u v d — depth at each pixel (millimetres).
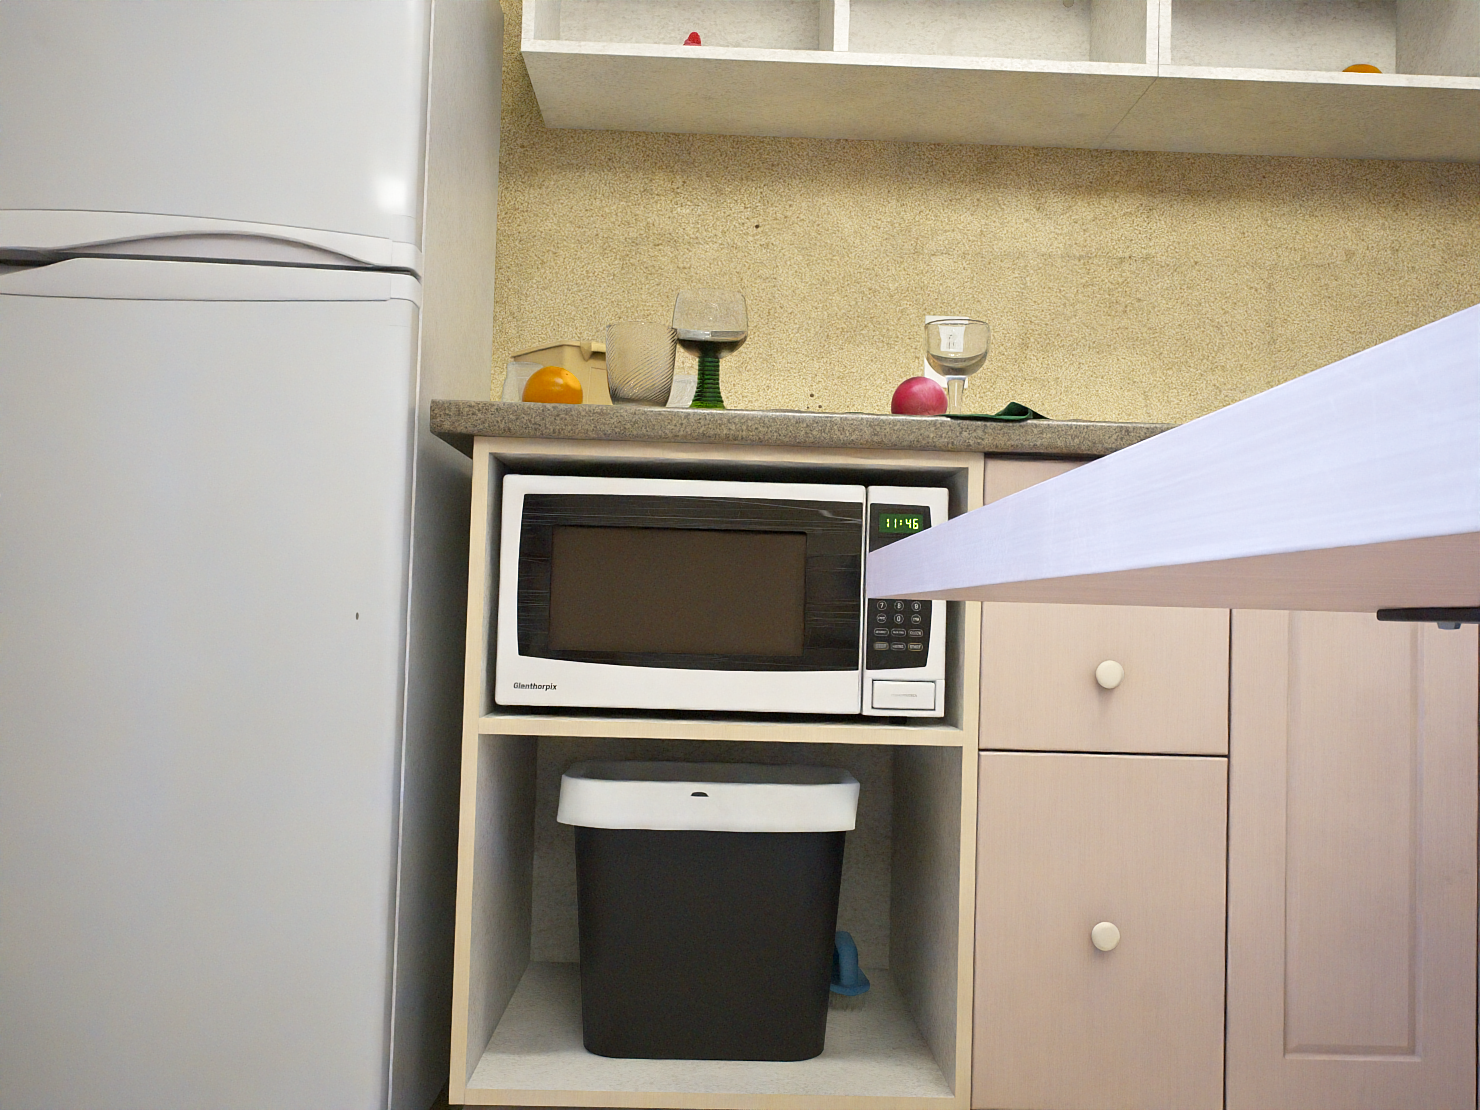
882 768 2236
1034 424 1638
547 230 2275
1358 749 1663
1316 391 206
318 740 1566
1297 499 211
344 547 1578
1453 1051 1649
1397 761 1663
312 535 1574
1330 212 2316
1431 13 2206
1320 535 203
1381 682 1667
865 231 2291
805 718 1776
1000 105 2125
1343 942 1652
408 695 1653
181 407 1564
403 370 1598
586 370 1976
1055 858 1645
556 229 2276
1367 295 2311
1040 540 380
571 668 1660
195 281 1569
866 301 2286
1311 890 1653
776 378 2276
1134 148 2300
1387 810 1660
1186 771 1655
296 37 1594
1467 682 1669
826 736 1644
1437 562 236
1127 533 299
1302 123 2165
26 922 1533
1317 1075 1643
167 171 1574
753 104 2151
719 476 1862
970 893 1641
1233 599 579
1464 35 2106
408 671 1649
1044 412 2286
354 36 1603
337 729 1569
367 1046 1561
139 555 1554
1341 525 196
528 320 2268
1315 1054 1650
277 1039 1547
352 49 1602
